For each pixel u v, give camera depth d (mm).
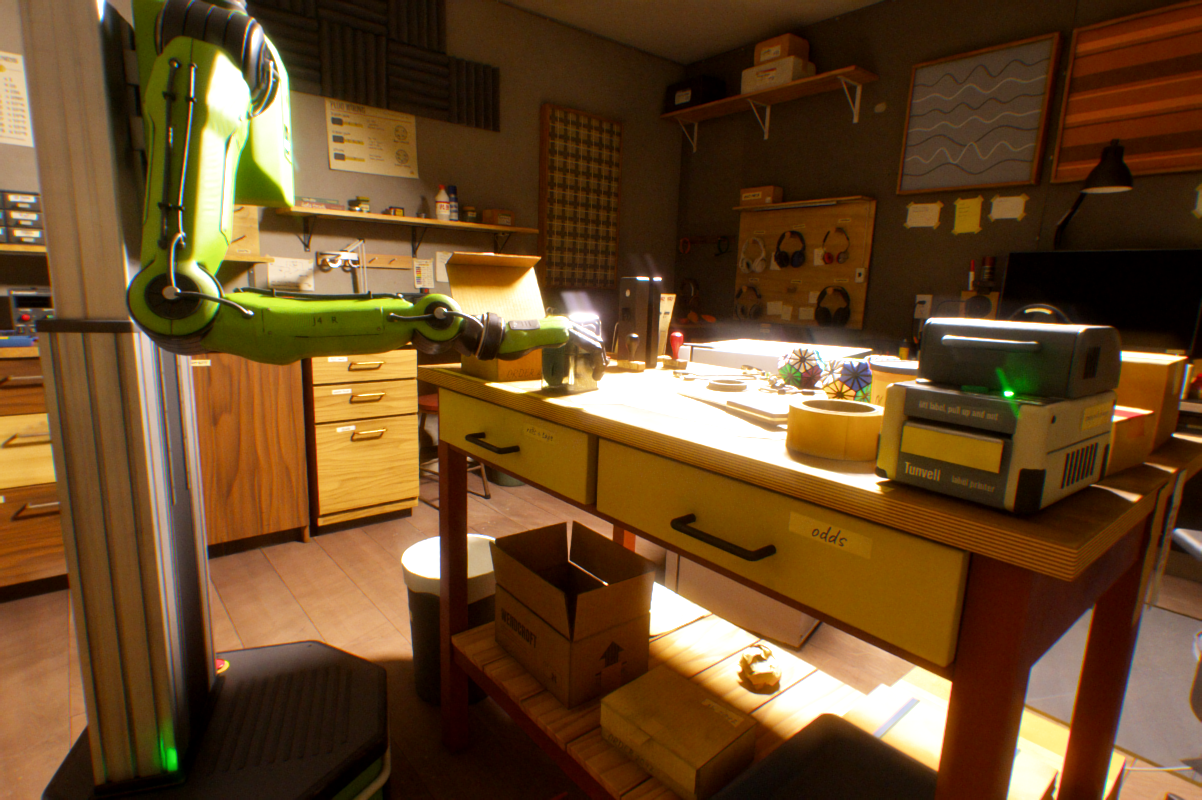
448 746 1411
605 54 3698
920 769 928
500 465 1082
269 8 2600
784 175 3626
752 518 678
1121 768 1114
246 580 2174
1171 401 769
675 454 741
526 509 2944
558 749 1071
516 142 3431
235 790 974
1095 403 541
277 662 1300
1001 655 517
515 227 3236
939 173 2934
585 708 1130
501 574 1270
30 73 785
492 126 3309
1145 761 1451
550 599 1118
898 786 952
